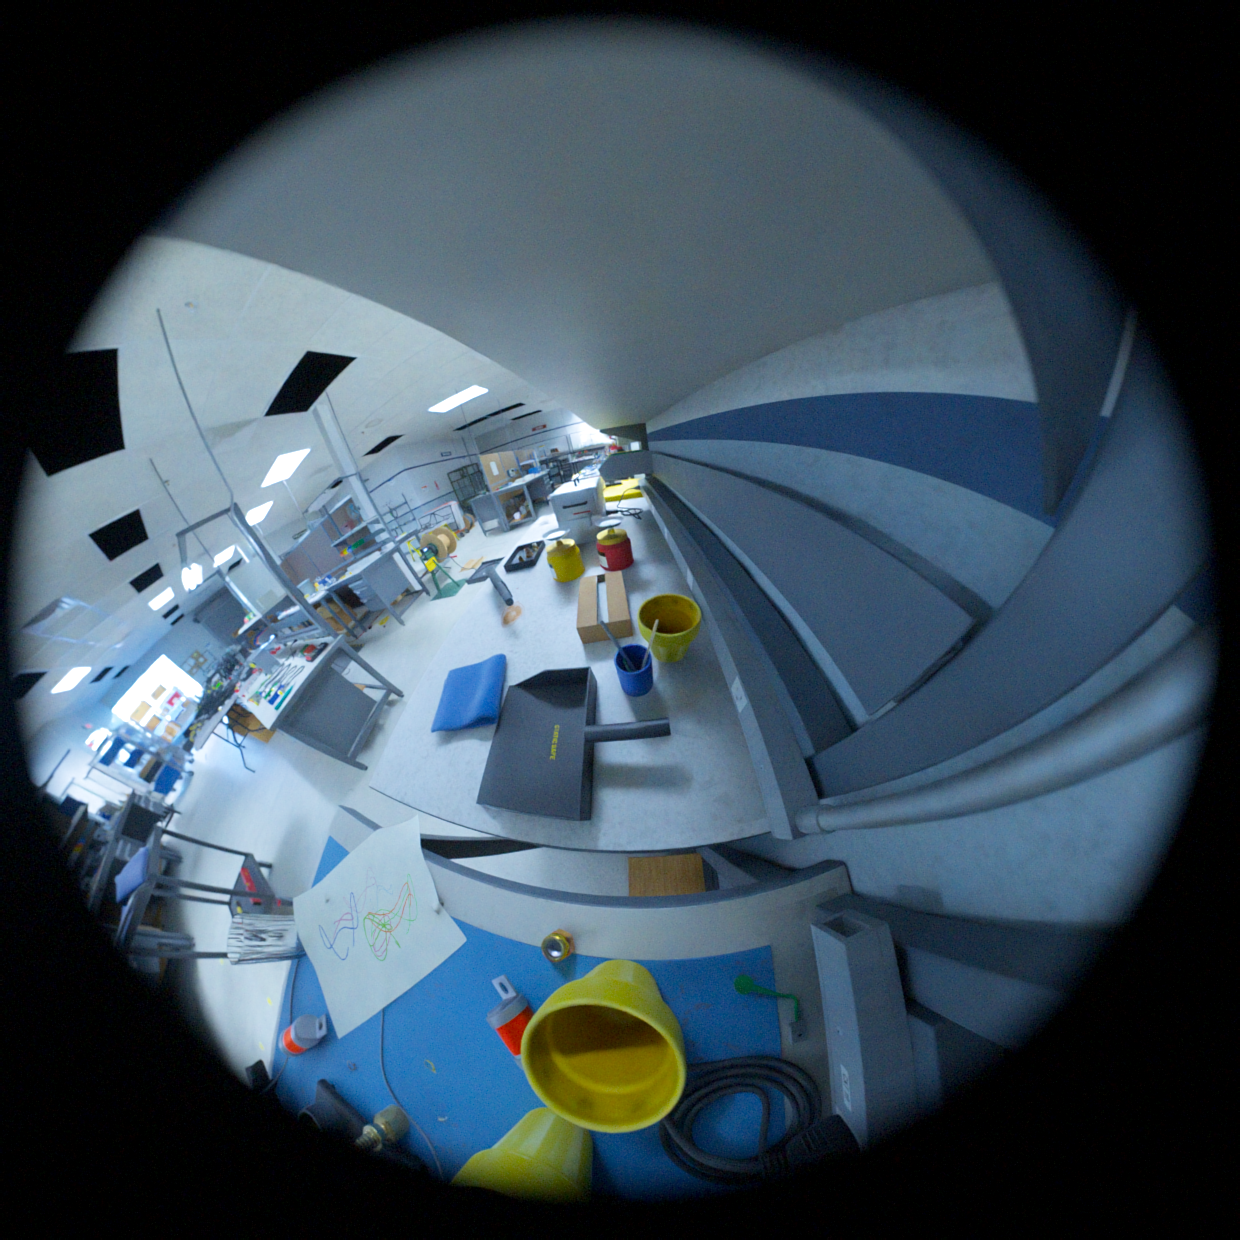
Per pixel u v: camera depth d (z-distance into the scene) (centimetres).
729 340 12.1
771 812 13.5
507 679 41.8
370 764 96.4
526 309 6.6
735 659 23.8
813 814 9.2
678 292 6.4
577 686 38.1
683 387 30.4
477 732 33.2
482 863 61.0
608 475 70.8
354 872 10.3
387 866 12.5
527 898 12.7
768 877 15.5
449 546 277.1
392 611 214.7
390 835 16.2
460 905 11.1
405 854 14.4
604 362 16.9
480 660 46.9
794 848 17.8
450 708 35.1
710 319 9.1
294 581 259.5
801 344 10.0
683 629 40.3
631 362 17.7
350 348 66.8
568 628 50.6
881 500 9.8
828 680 17.7
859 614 8.5
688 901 11.9
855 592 8.7
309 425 113.7
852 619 9.0
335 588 187.9
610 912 11.6
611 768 27.0
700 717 30.5
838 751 11.2
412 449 424.2
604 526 58.6
